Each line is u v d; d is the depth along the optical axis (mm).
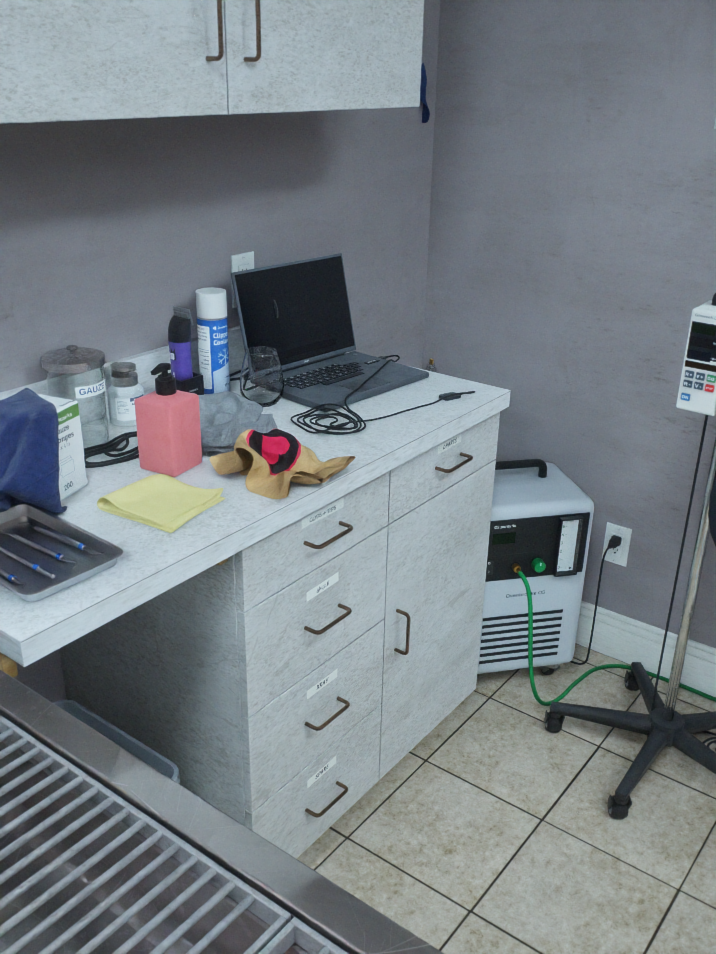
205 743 1668
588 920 1826
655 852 1988
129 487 1454
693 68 2035
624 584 2554
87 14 1225
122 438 1672
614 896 1880
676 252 2183
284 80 1546
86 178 1649
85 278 1703
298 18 1534
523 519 2259
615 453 2444
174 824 819
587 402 2447
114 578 1243
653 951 1764
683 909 1854
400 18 1746
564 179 2292
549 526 2284
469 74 2356
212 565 1354
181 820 823
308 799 1801
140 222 1770
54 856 964
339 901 747
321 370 2043
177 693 1672
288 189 2075
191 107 1404
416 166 2446
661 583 2484
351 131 2197
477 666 2304
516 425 2603
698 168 2094
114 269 1750
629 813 2090
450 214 2517
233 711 1582
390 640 1900
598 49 2144
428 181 2509
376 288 2446
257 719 1587
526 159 2335
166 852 796
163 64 1343
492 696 2470
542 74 2242
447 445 1875
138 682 1742
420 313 2652
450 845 1995
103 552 1291
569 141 2254
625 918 1832
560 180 2299
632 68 2112
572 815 2082
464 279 2555
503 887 1896
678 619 2487
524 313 2476
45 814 978
